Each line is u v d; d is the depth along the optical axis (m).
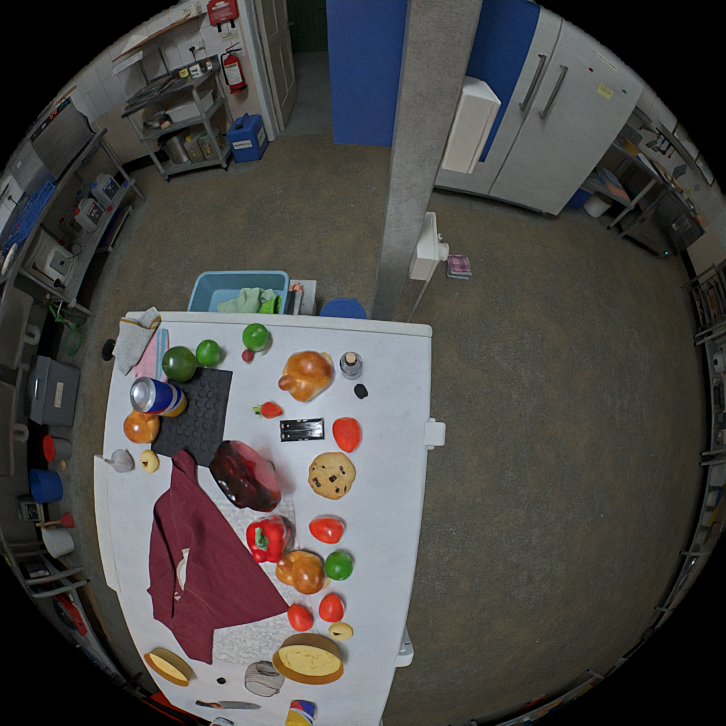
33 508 0.922
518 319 1.527
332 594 0.423
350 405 0.532
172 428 0.511
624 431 1.352
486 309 1.537
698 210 1.050
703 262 1.409
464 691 0.891
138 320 0.571
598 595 1.042
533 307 1.549
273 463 0.504
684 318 1.599
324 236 1.645
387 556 0.461
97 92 0.753
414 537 0.471
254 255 1.614
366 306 1.532
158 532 0.438
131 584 0.408
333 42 0.170
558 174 1.233
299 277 1.574
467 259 1.614
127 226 1.732
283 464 0.504
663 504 1.177
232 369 0.546
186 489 0.474
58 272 1.169
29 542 0.731
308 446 0.513
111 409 0.520
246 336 0.505
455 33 0.112
